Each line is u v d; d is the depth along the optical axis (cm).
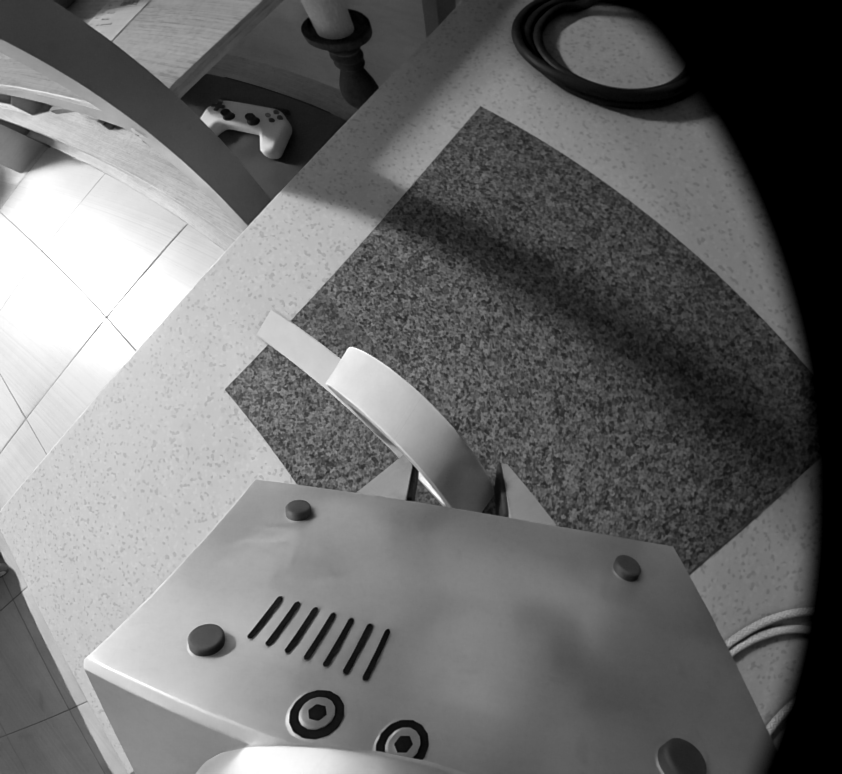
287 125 35.2
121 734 8.0
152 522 26.1
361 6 13.6
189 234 105.7
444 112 8.4
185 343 24.0
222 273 21.8
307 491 9.1
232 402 22.2
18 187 157.9
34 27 10.5
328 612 6.0
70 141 69.1
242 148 43.1
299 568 7.2
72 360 139.6
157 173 56.2
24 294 155.2
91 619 29.6
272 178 41.2
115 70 13.8
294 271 18.6
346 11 11.3
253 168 42.8
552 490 9.0
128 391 27.1
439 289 12.6
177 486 24.9
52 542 32.0
